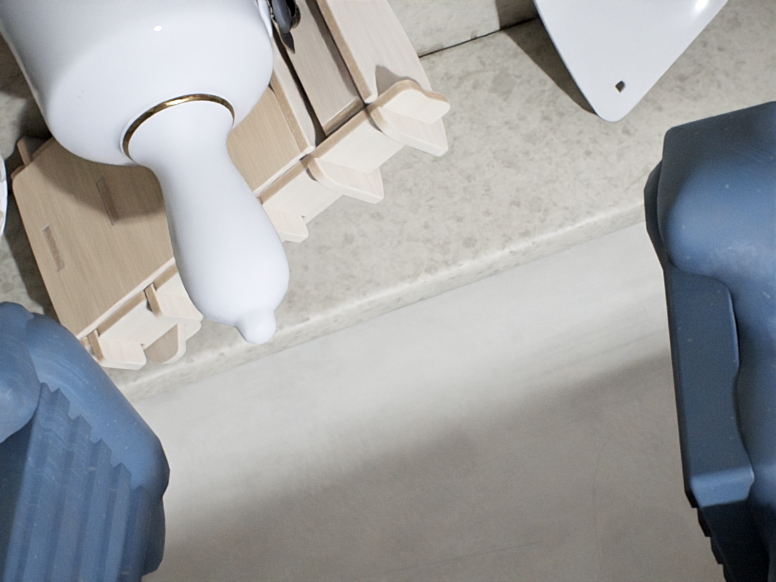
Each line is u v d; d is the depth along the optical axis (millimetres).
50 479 179
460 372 499
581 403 494
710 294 157
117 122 392
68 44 384
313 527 478
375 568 473
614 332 505
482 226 504
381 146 433
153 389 490
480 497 482
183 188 382
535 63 531
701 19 513
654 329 505
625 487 482
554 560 473
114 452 194
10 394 179
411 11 512
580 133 519
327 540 477
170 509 481
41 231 477
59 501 181
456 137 519
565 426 491
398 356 502
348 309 494
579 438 489
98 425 191
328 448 489
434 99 423
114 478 194
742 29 535
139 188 457
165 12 381
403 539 476
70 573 180
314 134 431
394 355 502
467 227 504
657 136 518
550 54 532
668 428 490
